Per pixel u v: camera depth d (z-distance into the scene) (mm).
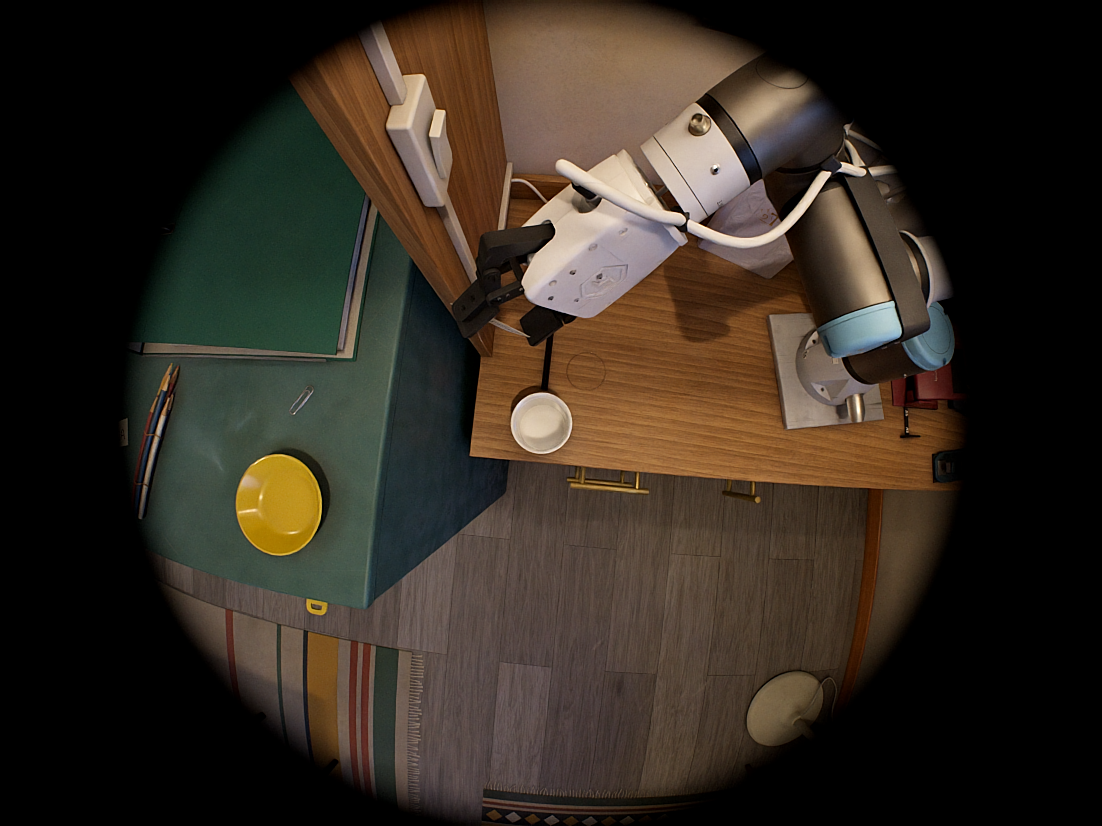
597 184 182
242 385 334
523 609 1282
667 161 202
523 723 1231
